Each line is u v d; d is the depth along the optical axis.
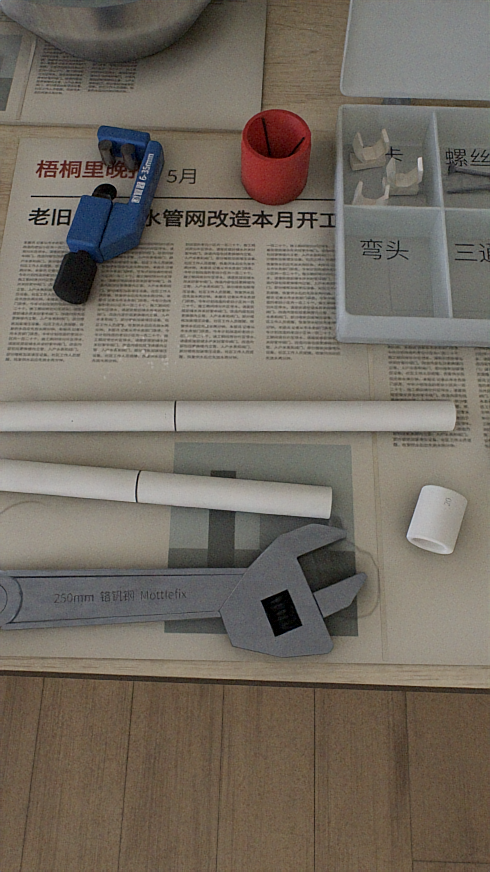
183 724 1.043
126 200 0.483
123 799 1.007
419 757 1.025
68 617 0.377
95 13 0.444
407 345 0.443
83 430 0.413
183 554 0.397
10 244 0.471
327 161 0.495
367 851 0.983
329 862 0.978
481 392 0.431
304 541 0.383
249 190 0.477
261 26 0.539
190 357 0.440
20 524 0.403
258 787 1.012
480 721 1.042
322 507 0.387
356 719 1.044
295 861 0.979
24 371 0.437
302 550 0.382
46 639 0.380
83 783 1.015
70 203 0.483
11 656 0.379
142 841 0.988
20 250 0.469
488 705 1.050
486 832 0.990
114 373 0.437
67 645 0.379
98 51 0.494
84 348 0.443
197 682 0.374
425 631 0.381
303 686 0.373
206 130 0.505
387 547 0.397
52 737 1.037
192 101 0.512
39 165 0.495
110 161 0.485
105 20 0.450
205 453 0.418
